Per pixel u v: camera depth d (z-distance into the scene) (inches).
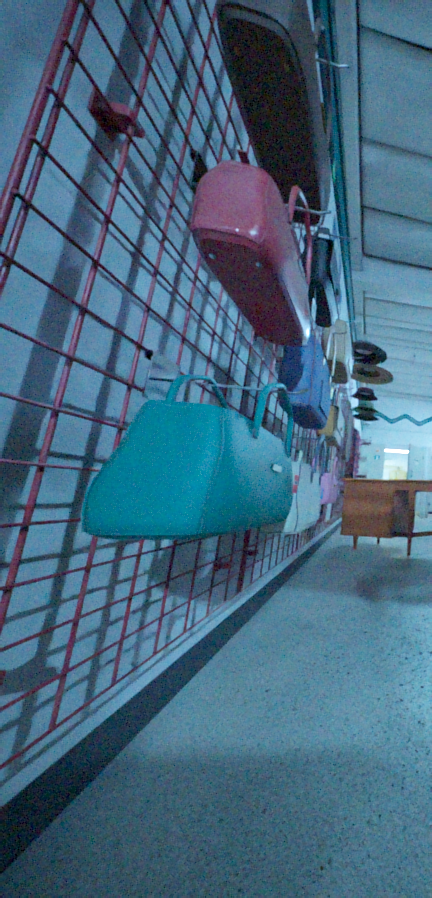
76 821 13.70
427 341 211.48
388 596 46.25
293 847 12.95
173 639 19.50
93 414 14.05
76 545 13.77
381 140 98.00
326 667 26.61
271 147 19.81
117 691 16.91
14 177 9.44
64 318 12.41
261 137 19.27
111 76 13.52
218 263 14.86
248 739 18.56
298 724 19.90
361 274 141.61
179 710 20.83
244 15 14.41
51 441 11.17
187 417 11.43
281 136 19.19
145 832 13.35
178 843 12.97
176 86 17.42
